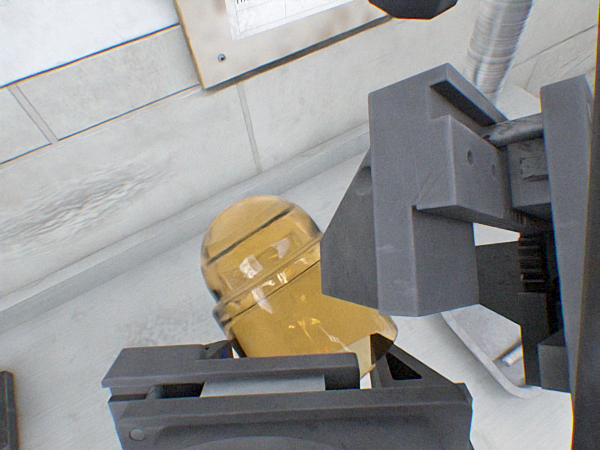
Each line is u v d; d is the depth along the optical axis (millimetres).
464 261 88
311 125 623
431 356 486
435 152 68
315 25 481
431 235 76
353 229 95
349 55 565
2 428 449
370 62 596
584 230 71
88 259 562
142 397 136
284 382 127
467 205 70
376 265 75
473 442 429
